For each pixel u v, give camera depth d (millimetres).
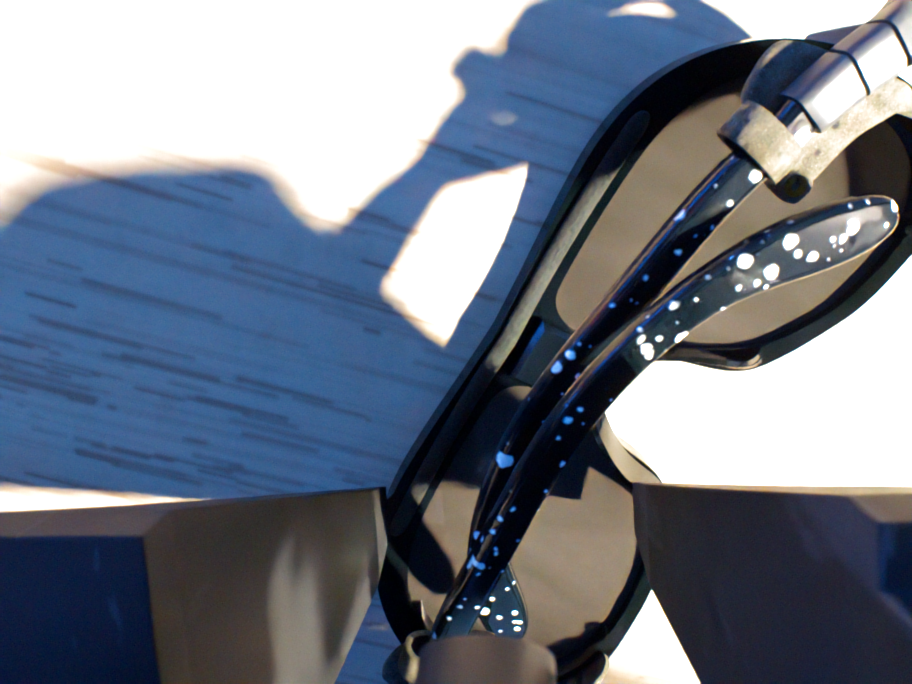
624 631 150
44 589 70
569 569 149
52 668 71
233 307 137
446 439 139
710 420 145
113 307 136
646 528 124
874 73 91
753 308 133
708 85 112
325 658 108
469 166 128
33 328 138
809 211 94
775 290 131
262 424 145
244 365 141
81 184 129
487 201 130
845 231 94
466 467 144
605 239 129
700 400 144
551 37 121
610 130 118
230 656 83
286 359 140
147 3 119
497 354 133
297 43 121
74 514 75
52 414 144
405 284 135
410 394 143
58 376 141
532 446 104
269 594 93
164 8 119
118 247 133
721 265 94
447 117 125
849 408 144
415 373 141
